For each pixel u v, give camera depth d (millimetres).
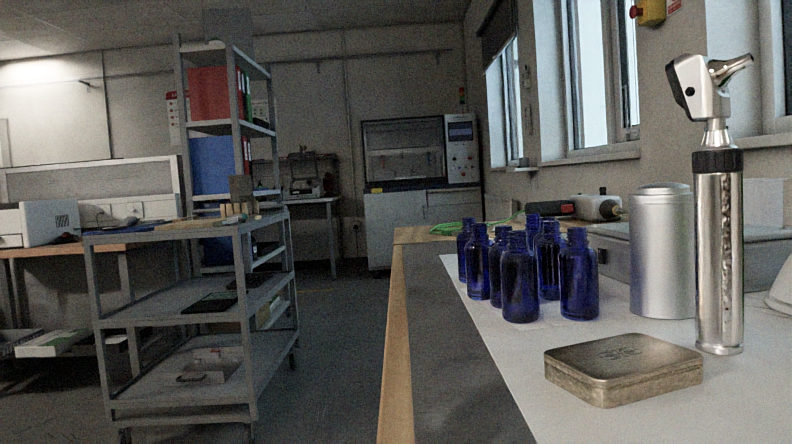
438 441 258
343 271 5493
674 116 1468
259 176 5700
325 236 5752
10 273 2773
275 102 5633
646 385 283
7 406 2329
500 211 3752
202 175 2841
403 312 524
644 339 334
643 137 1670
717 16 1274
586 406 281
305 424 2014
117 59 5600
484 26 4136
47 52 5486
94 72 5613
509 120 4406
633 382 280
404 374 357
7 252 2192
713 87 324
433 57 5587
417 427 274
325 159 5570
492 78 4426
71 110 5648
